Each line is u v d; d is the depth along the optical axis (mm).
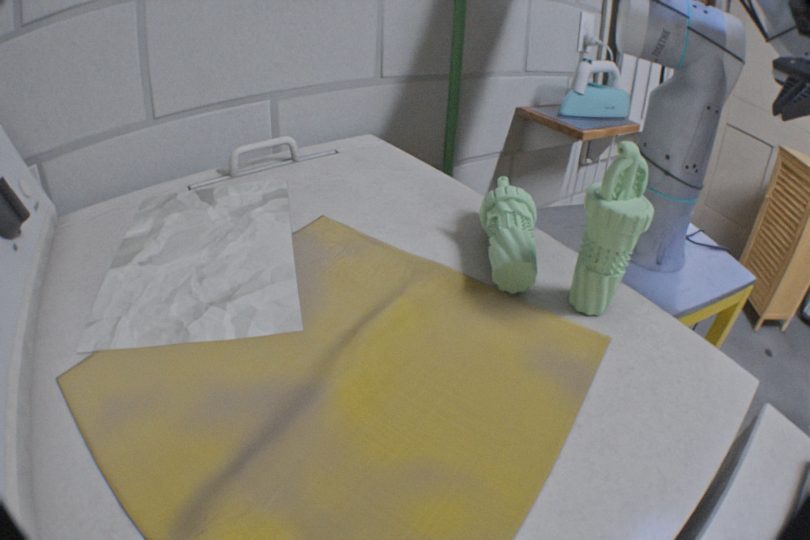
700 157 495
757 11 1449
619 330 332
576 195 1327
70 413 223
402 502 209
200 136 587
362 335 302
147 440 221
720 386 269
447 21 735
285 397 265
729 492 186
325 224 458
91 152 486
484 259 417
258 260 396
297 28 590
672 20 418
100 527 160
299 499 205
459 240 445
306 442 230
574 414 260
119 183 536
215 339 306
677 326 334
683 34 419
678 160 509
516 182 1095
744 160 1898
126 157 526
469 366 299
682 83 471
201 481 204
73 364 261
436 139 869
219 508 181
